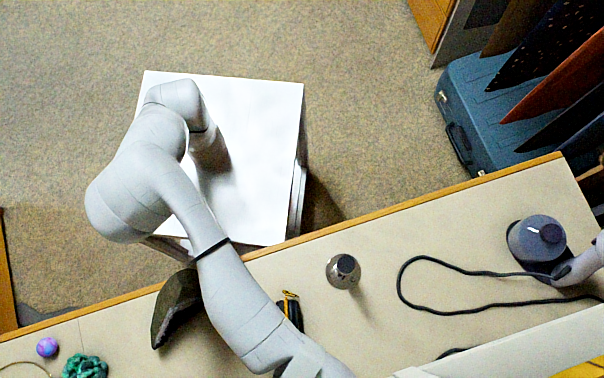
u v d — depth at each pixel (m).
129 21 2.191
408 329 0.927
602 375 0.339
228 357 0.929
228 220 1.189
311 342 0.556
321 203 1.926
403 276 0.953
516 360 0.401
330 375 0.534
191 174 1.225
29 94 2.118
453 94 1.807
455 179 1.925
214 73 2.101
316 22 2.142
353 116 2.017
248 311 0.537
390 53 2.085
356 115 2.017
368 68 2.071
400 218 0.984
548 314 0.921
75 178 2.005
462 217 0.978
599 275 0.936
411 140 1.977
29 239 1.946
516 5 1.216
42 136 2.062
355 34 2.117
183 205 0.540
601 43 1.035
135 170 0.532
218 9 2.185
